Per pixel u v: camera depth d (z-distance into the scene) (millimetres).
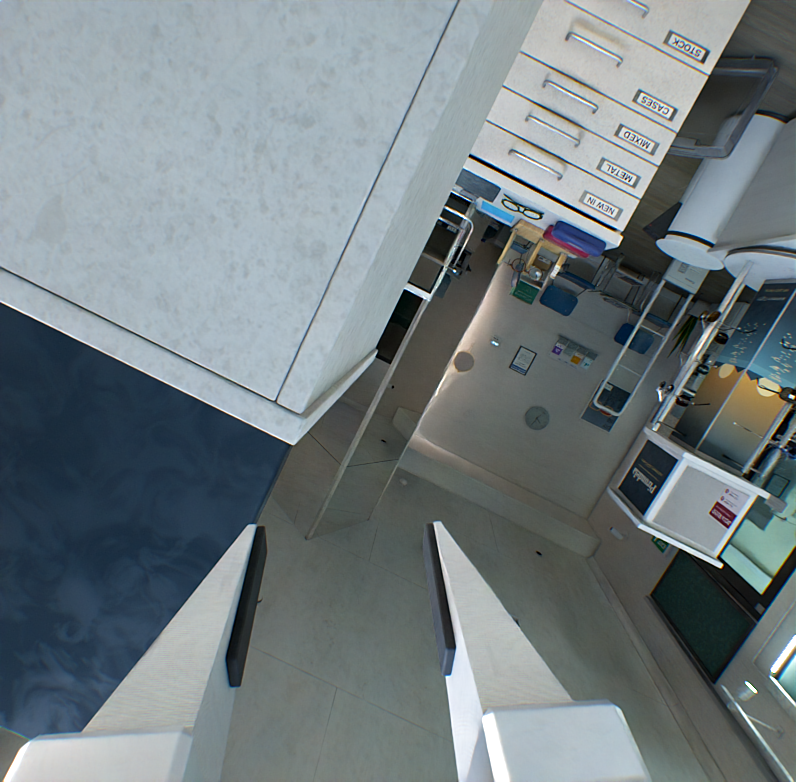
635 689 3785
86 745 64
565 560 5540
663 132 1404
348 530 3980
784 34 1637
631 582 4974
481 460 6347
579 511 6391
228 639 90
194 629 86
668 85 1384
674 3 1351
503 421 6252
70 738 64
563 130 1416
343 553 3649
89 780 60
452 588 99
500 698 77
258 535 113
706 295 5313
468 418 6268
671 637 4070
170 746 64
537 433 6255
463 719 86
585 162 1426
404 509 4823
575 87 1396
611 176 1428
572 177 1434
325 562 3446
